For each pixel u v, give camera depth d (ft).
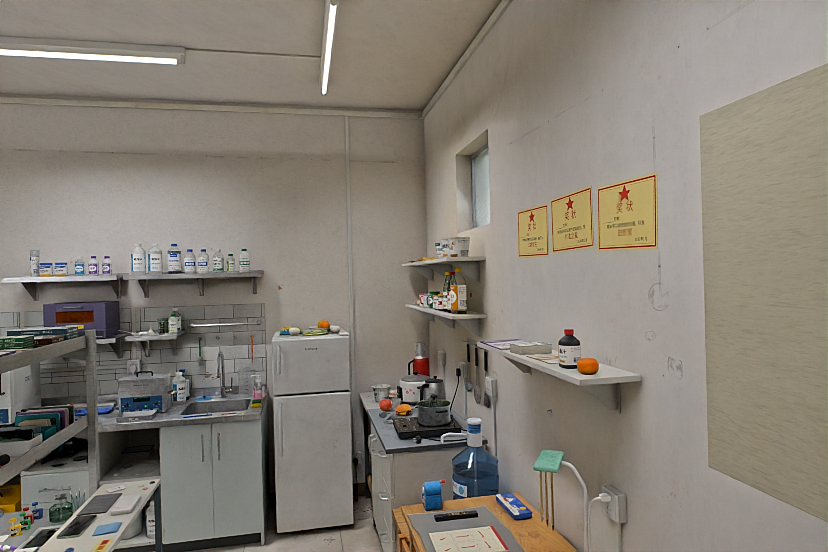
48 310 10.870
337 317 13.107
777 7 3.485
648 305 4.883
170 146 12.310
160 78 10.998
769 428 2.415
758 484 2.481
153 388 10.850
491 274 8.960
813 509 2.210
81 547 5.356
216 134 12.530
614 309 5.423
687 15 4.297
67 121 11.851
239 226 12.627
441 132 11.911
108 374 11.969
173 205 12.315
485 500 7.604
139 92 11.774
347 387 11.388
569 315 6.350
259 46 9.614
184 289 12.354
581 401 6.121
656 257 4.756
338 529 11.455
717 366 2.714
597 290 5.729
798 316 2.259
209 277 11.667
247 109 12.622
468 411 10.430
